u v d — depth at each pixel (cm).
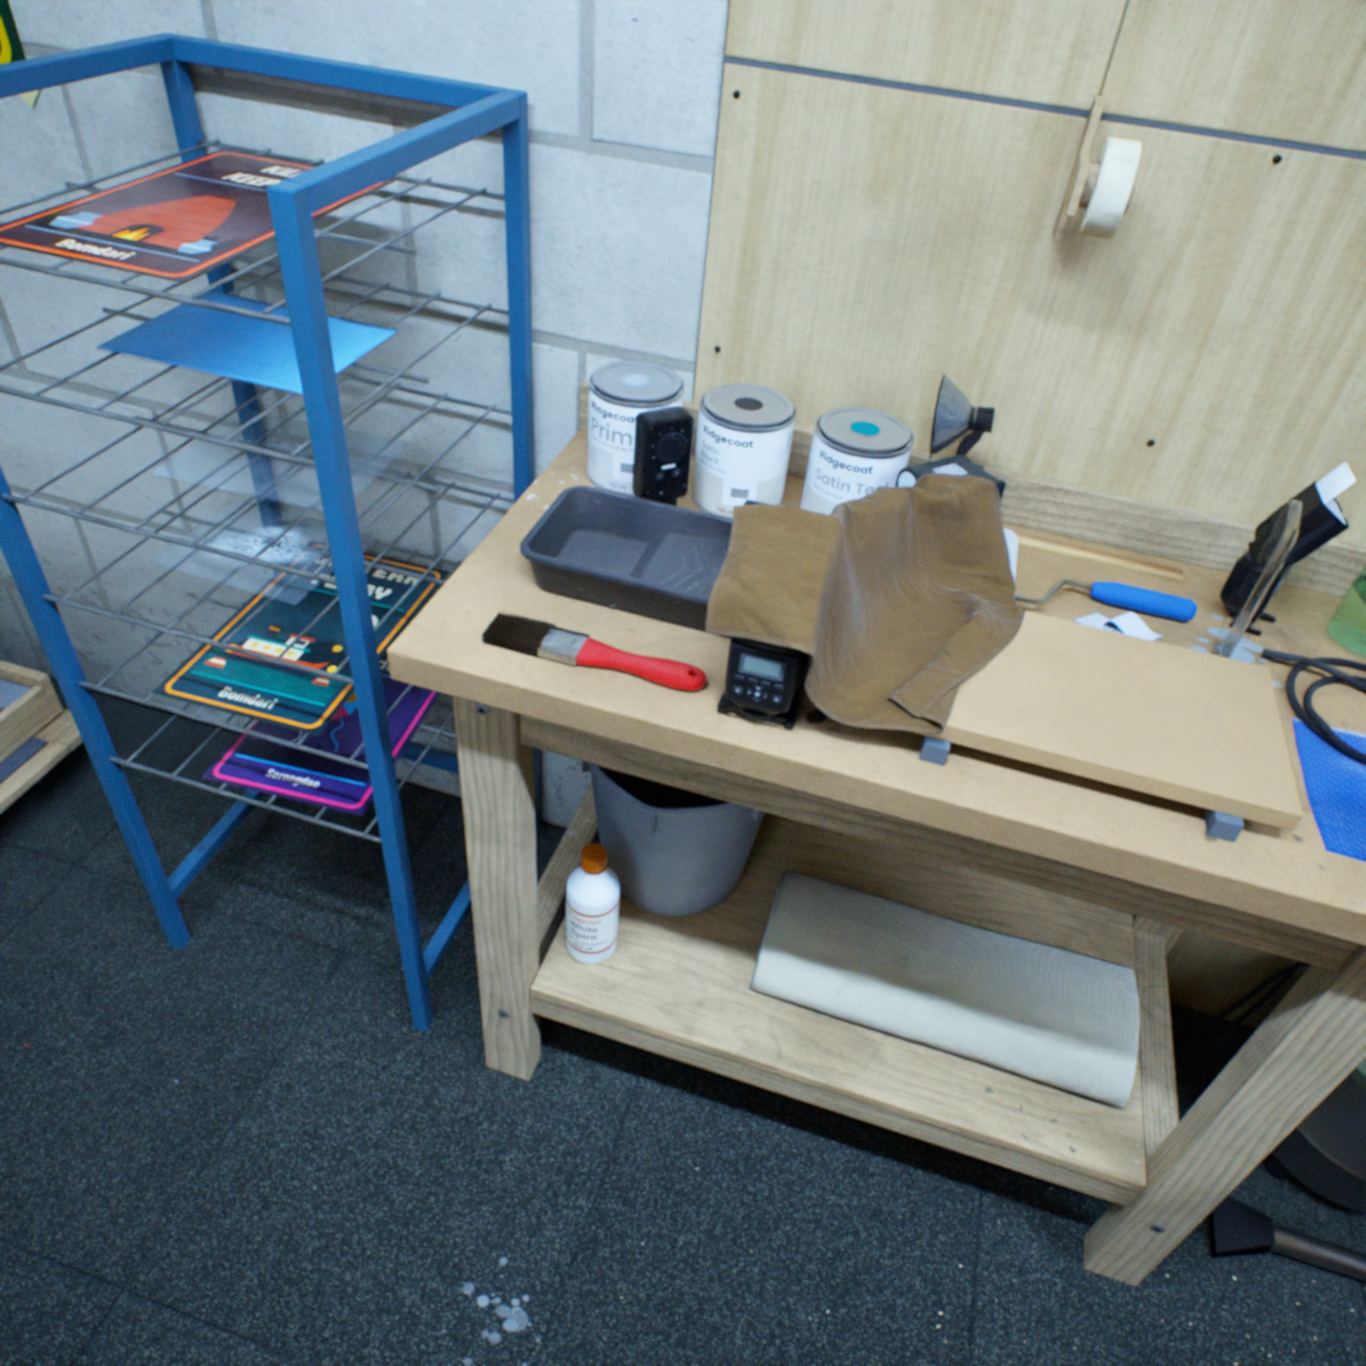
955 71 95.3
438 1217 131.0
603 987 132.8
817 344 115.1
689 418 105.2
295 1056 145.8
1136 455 112.3
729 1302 126.3
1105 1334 127.1
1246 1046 103.3
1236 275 99.0
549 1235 130.5
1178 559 116.3
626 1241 130.7
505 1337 121.4
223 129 120.0
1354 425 104.1
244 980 154.2
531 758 107.9
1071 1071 124.7
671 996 132.6
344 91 113.2
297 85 114.3
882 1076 126.5
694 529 106.8
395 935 162.4
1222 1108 105.0
